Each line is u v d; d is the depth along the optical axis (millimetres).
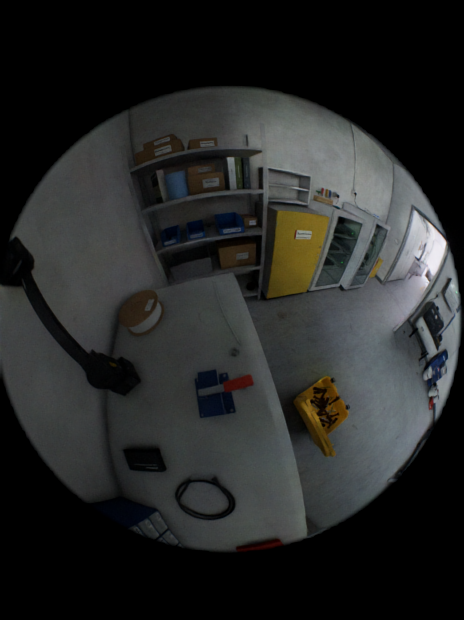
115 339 507
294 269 1373
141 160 419
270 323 1560
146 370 422
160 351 464
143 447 262
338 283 1691
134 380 359
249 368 409
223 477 217
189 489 185
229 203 1142
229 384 284
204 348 461
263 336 1472
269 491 171
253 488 185
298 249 1175
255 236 1477
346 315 1516
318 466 601
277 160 751
